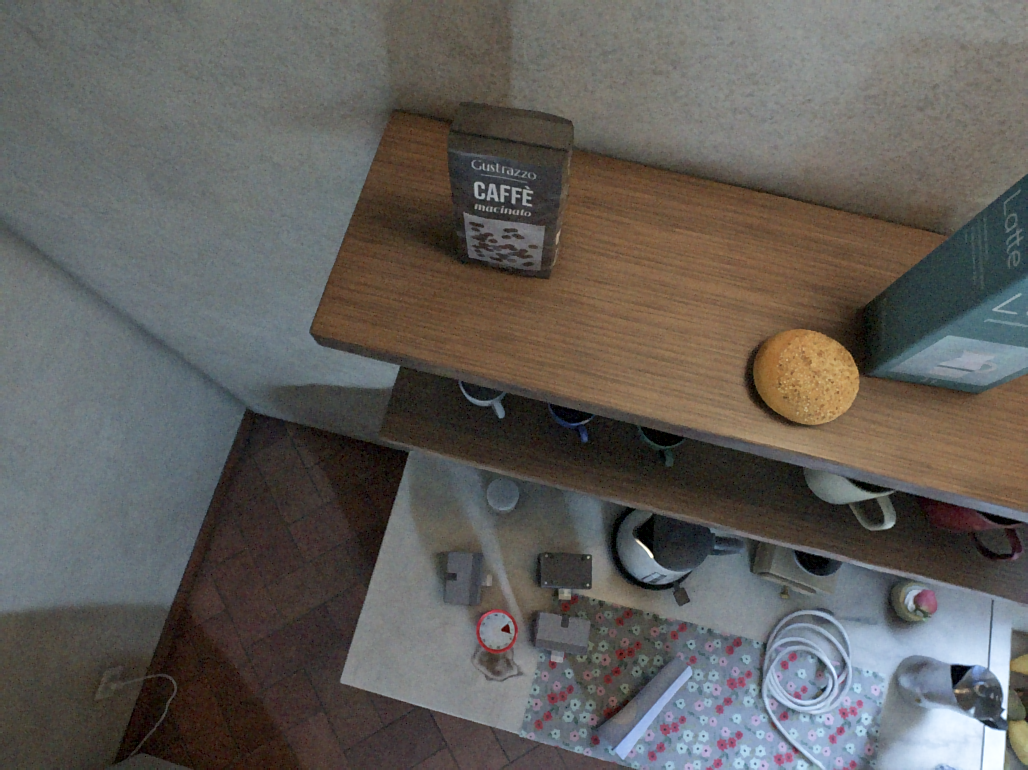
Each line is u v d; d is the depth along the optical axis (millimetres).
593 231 548
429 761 2061
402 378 848
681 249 543
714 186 561
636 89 493
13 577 1392
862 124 468
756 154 524
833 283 535
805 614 1333
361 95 581
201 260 1069
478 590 1262
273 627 2176
